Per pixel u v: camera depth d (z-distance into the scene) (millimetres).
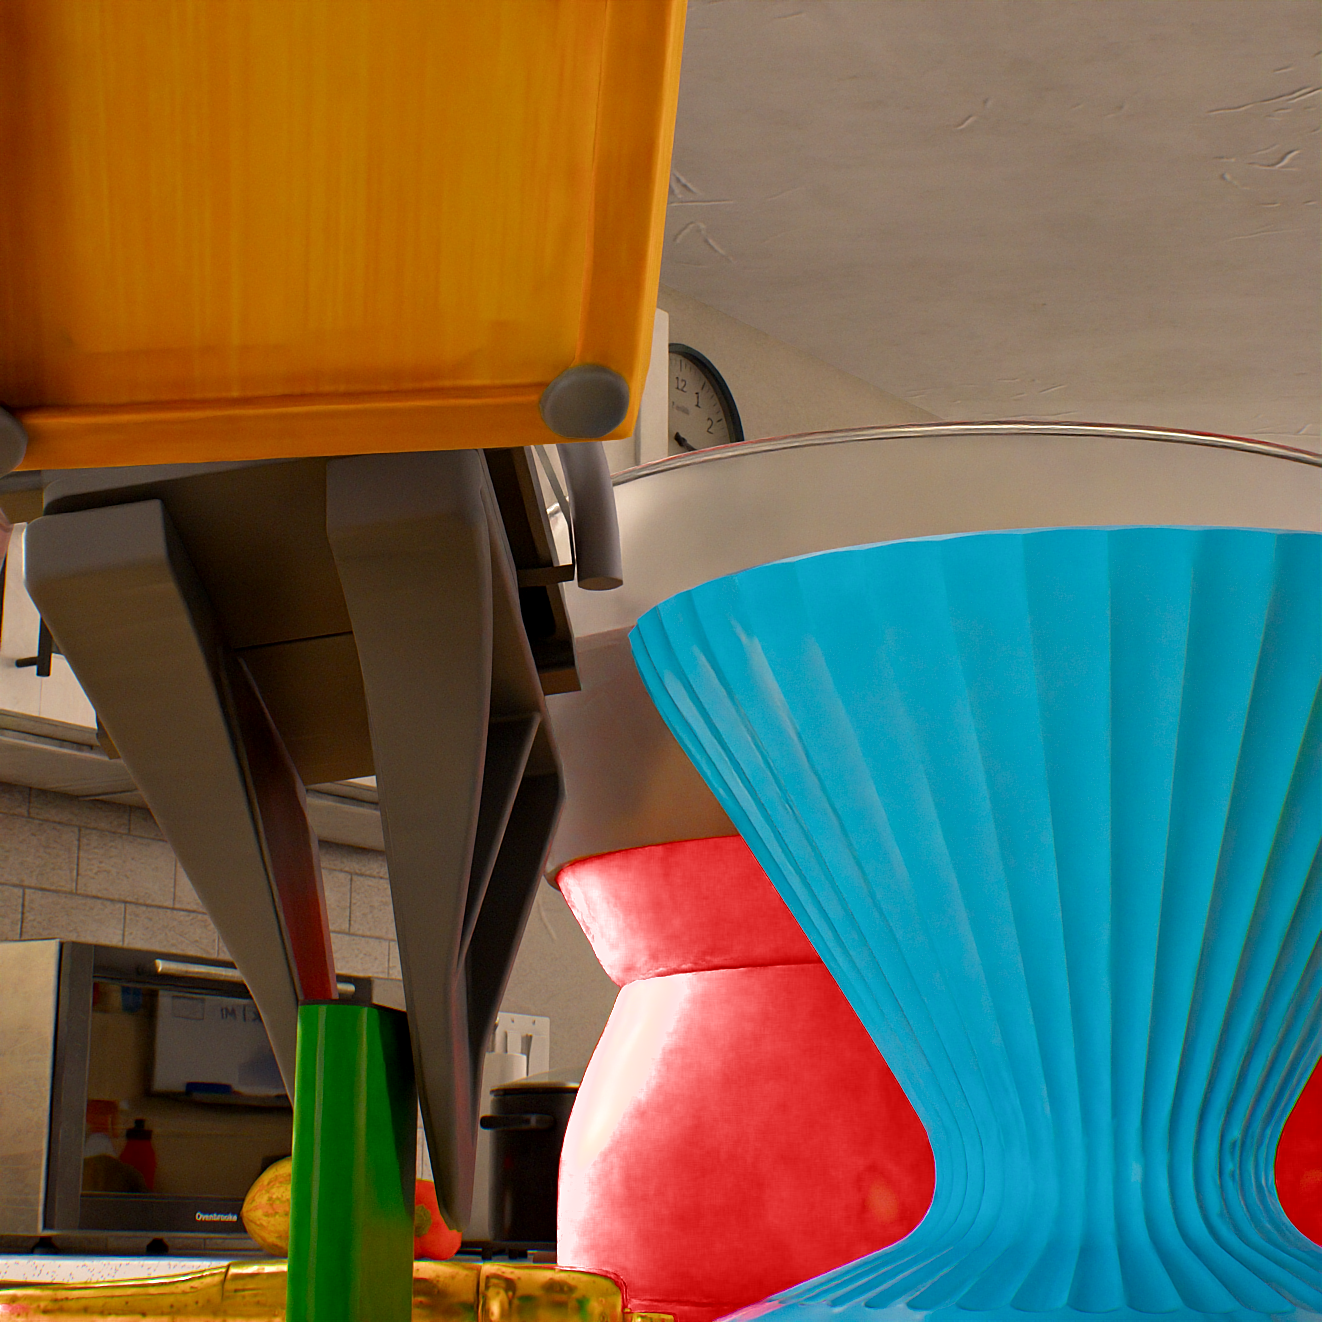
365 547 371
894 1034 329
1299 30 3256
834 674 310
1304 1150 623
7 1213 2367
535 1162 2910
